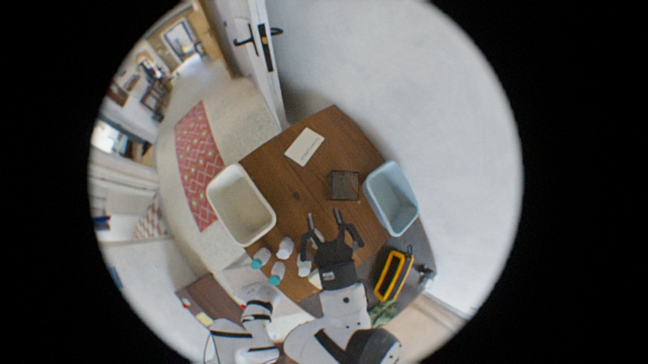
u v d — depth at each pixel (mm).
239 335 130
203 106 1364
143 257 351
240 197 381
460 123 111
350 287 162
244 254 726
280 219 374
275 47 447
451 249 228
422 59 99
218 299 702
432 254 336
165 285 404
